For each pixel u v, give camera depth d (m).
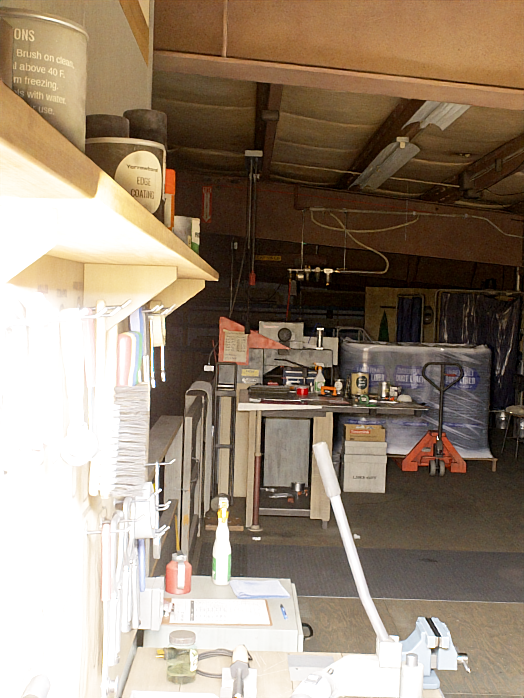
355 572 1.930
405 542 7.309
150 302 2.365
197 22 2.776
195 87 6.489
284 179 10.733
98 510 1.670
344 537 1.928
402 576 6.375
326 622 5.421
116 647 1.722
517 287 16.264
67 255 1.182
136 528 1.983
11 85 0.480
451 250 10.107
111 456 1.513
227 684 2.252
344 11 2.775
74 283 1.370
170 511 5.595
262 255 15.100
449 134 6.921
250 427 7.604
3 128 0.306
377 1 2.774
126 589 1.843
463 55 2.782
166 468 5.945
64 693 1.387
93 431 1.285
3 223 0.525
